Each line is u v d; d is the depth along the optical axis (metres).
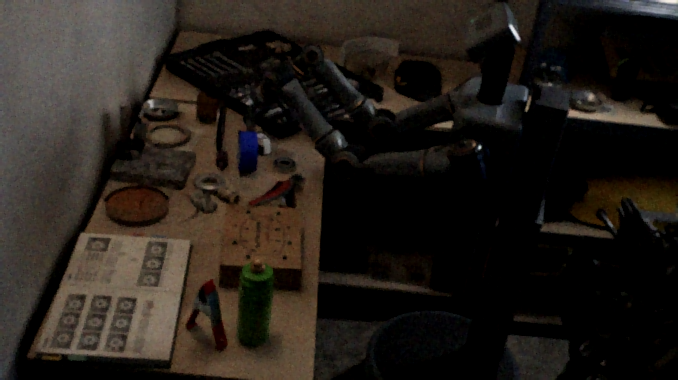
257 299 1.674
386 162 2.121
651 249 1.502
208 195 2.155
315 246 2.076
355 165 2.153
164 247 1.966
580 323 1.652
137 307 1.775
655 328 1.484
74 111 1.897
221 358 1.705
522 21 3.155
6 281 1.546
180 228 2.074
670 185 2.954
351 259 3.213
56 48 1.709
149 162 2.263
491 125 2.072
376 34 3.193
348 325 3.175
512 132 2.066
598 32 3.175
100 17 2.037
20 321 1.652
